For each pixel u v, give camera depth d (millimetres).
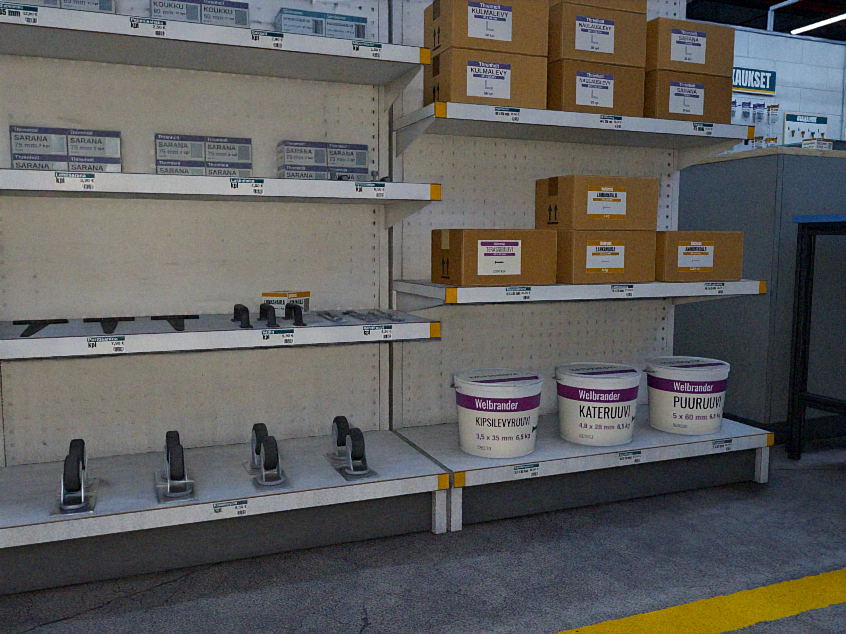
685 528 1772
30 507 1485
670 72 2023
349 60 1716
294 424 2004
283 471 1721
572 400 1954
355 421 2068
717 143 2229
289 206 1941
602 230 1911
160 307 1846
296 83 1917
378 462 1794
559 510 1888
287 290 1925
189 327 1602
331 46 1636
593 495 1913
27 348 1408
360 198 1623
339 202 1928
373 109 2000
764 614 1364
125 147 1781
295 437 2008
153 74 1788
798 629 1311
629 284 1913
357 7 1957
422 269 2099
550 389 2297
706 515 1857
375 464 1777
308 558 1598
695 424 2049
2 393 1734
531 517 1839
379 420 2095
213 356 1906
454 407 2179
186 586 1467
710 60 2067
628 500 1963
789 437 2343
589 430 1939
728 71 2094
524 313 2236
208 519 1513
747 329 2522
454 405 2179
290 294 1814
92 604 1393
